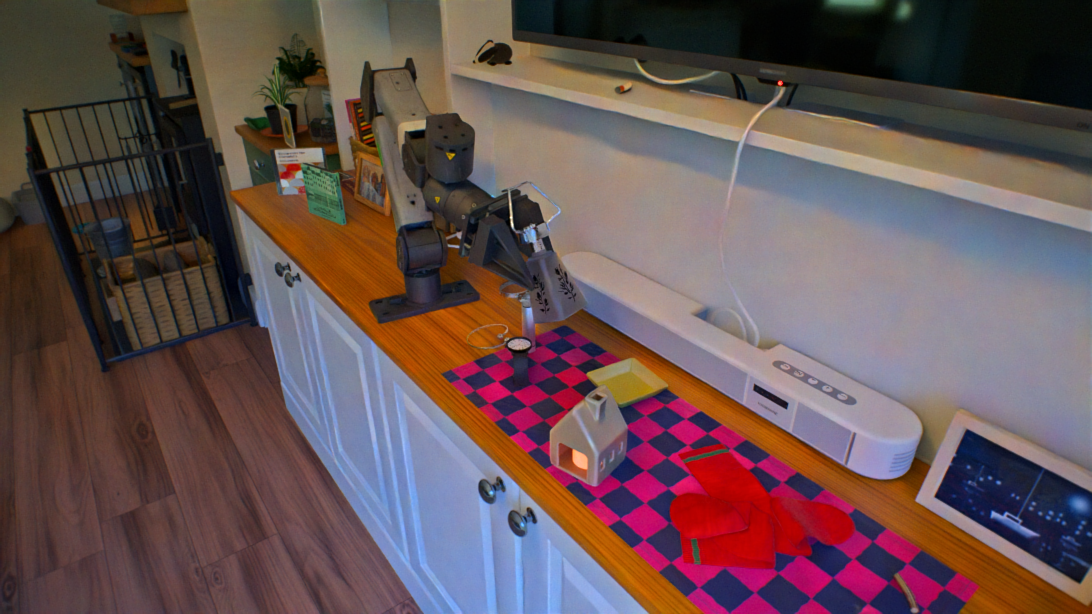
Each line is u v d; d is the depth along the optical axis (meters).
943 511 0.707
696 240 1.007
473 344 1.053
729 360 0.885
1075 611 0.603
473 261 0.846
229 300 2.516
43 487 1.806
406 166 0.938
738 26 0.823
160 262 2.613
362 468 1.521
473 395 0.929
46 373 2.321
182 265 2.475
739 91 0.926
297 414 1.995
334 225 1.530
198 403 2.156
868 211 0.769
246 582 1.527
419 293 1.135
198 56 2.155
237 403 2.155
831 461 0.798
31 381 2.276
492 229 0.800
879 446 0.737
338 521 1.696
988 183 0.581
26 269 3.135
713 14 0.847
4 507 1.737
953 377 0.743
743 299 0.965
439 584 1.301
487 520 0.983
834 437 0.777
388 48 1.861
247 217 1.749
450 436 0.986
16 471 1.864
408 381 1.067
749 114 0.837
